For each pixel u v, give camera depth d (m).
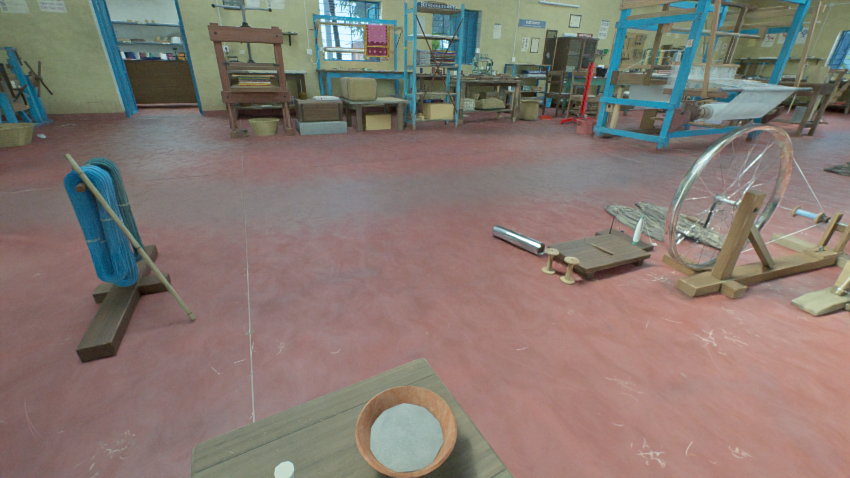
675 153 4.315
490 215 2.351
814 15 4.468
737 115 4.461
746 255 1.903
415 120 5.486
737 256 1.538
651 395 1.062
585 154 4.155
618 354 1.214
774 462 0.886
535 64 8.523
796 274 1.731
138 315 1.349
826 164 3.937
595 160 3.883
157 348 1.195
